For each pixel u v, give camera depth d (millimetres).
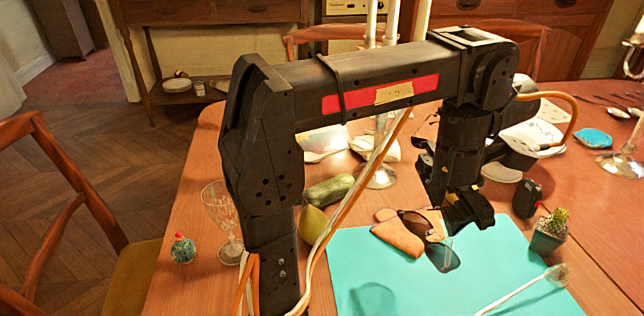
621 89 1377
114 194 2000
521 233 767
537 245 711
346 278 673
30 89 3117
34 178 2112
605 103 1279
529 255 719
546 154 832
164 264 700
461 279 672
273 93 255
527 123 942
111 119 2692
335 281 667
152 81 2874
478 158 438
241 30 2737
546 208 836
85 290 1504
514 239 753
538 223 711
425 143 551
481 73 356
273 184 300
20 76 3152
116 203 1940
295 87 280
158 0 2119
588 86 1398
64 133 2526
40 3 3331
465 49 333
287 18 2273
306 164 971
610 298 644
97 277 1556
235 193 306
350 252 723
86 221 1829
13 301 667
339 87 294
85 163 2236
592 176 934
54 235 864
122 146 2394
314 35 1409
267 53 2865
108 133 2528
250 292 382
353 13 2324
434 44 355
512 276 678
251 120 276
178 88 2564
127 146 2395
